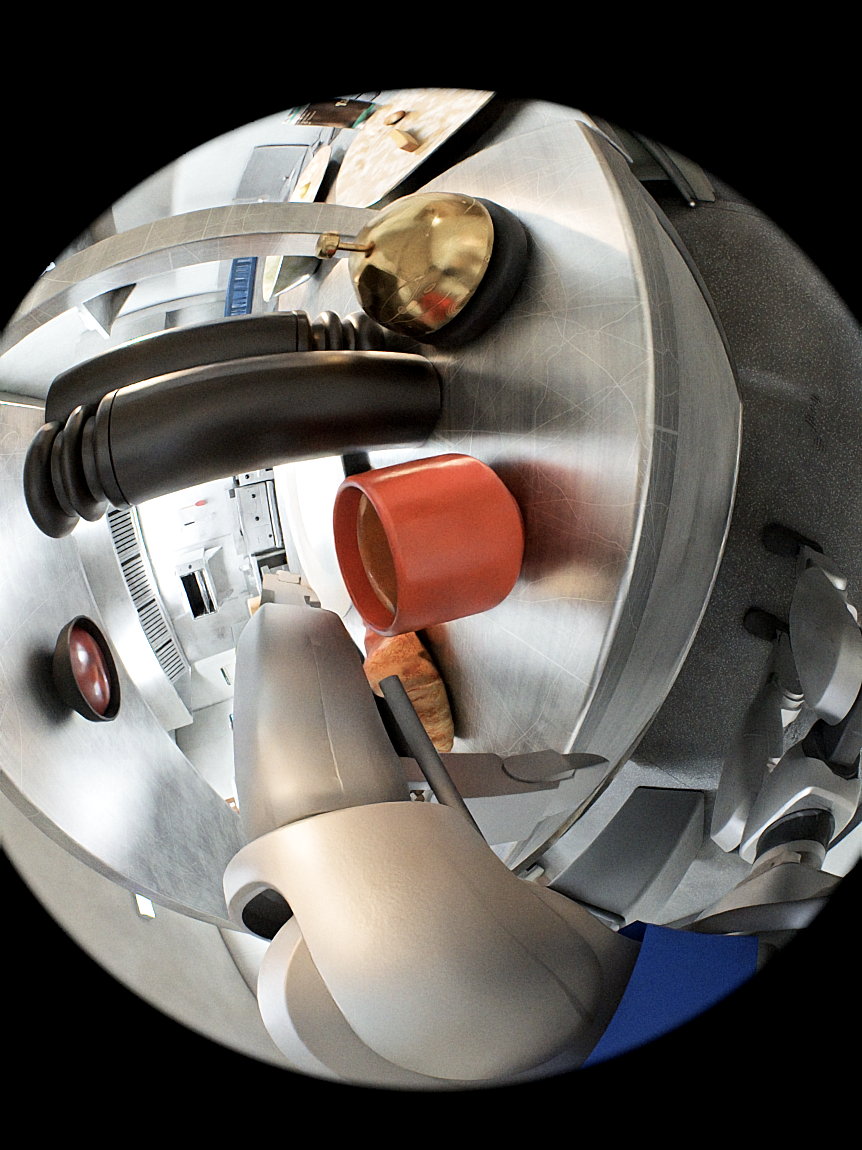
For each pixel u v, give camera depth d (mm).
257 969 813
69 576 238
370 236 65
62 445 50
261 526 2550
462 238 61
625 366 70
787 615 492
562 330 80
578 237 53
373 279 80
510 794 79
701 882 677
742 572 604
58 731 135
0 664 70
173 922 675
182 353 90
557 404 95
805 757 108
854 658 83
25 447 106
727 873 563
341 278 176
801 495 389
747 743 264
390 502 91
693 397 113
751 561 573
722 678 702
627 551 93
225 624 3196
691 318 92
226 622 3197
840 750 72
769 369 328
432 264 69
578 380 85
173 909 154
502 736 182
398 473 100
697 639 768
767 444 434
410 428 144
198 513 2618
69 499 62
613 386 76
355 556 138
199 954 587
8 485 87
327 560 359
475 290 80
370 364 118
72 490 60
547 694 142
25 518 129
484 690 184
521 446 115
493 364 110
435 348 131
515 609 146
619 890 563
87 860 79
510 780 86
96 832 114
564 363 86
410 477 99
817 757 97
